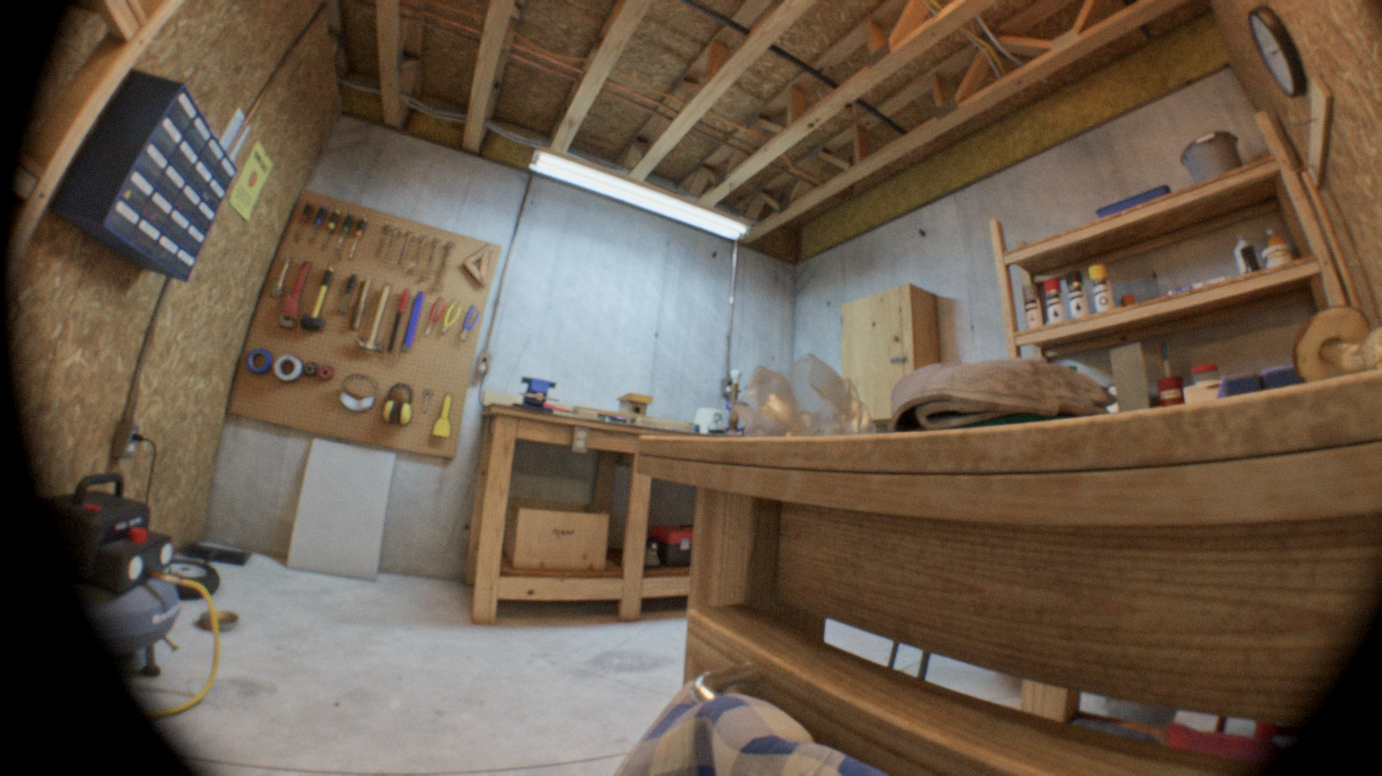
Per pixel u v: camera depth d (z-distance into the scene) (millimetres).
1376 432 57
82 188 515
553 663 1235
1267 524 105
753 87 2403
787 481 241
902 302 2346
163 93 648
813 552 298
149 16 425
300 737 547
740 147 2641
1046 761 99
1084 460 123
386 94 1976
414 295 2087
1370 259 588
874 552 257
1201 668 104
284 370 1643
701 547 368
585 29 2054
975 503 151
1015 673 164
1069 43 1486
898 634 223
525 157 2681
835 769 115
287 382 1640
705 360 2982
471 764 661
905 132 2225
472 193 2405
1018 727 123
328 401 1732
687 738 157
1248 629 96
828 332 3144
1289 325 1038
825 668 194
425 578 1756
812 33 2022
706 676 197
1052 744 108
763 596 312
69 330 565
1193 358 1315
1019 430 146
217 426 1380
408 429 1914
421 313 2088
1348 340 96
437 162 2324
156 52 655
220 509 1330
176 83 669
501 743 762
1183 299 1162
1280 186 1079
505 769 675
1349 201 628
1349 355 88
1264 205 1139
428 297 2126
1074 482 124
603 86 2440
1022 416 232
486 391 2181
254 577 1158
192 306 1115
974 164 2472
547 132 2839
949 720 136
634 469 1959
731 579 323
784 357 3353
